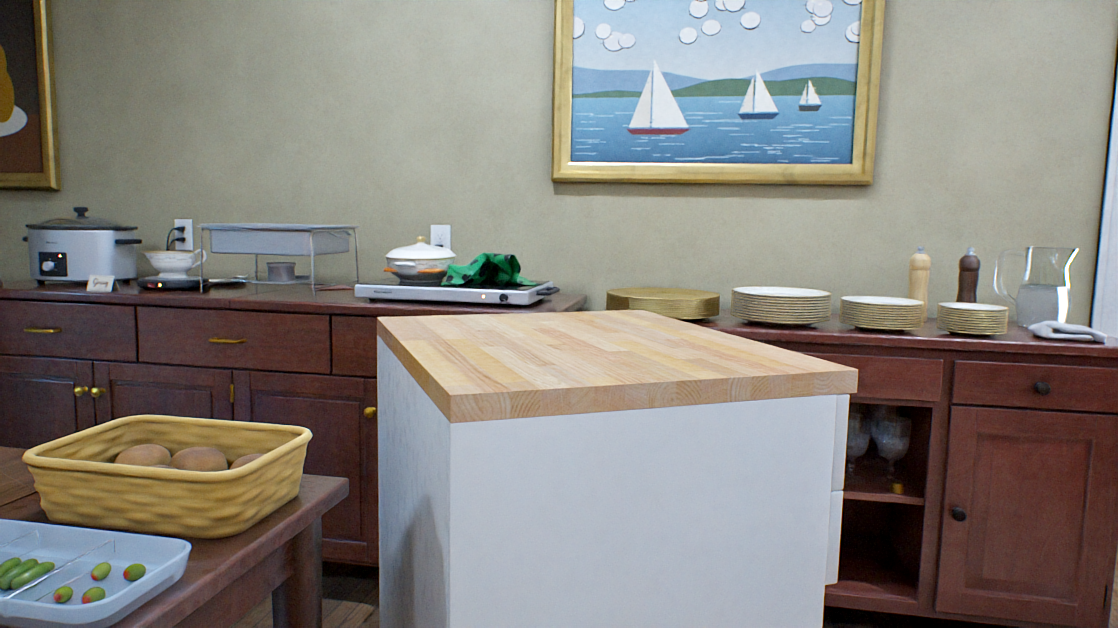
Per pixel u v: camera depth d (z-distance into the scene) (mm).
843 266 2420
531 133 2566
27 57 2903
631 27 2459
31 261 2545
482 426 1009
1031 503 1949
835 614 2289
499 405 1014
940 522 2015
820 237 2424
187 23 2765
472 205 2634
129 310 2320
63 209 2954
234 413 2290
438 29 2588
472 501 1017
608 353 1307
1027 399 1922
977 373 1938
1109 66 2216
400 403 1398
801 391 1178
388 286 2216
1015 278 2327
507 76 2560
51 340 2387
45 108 2880
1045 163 2276
